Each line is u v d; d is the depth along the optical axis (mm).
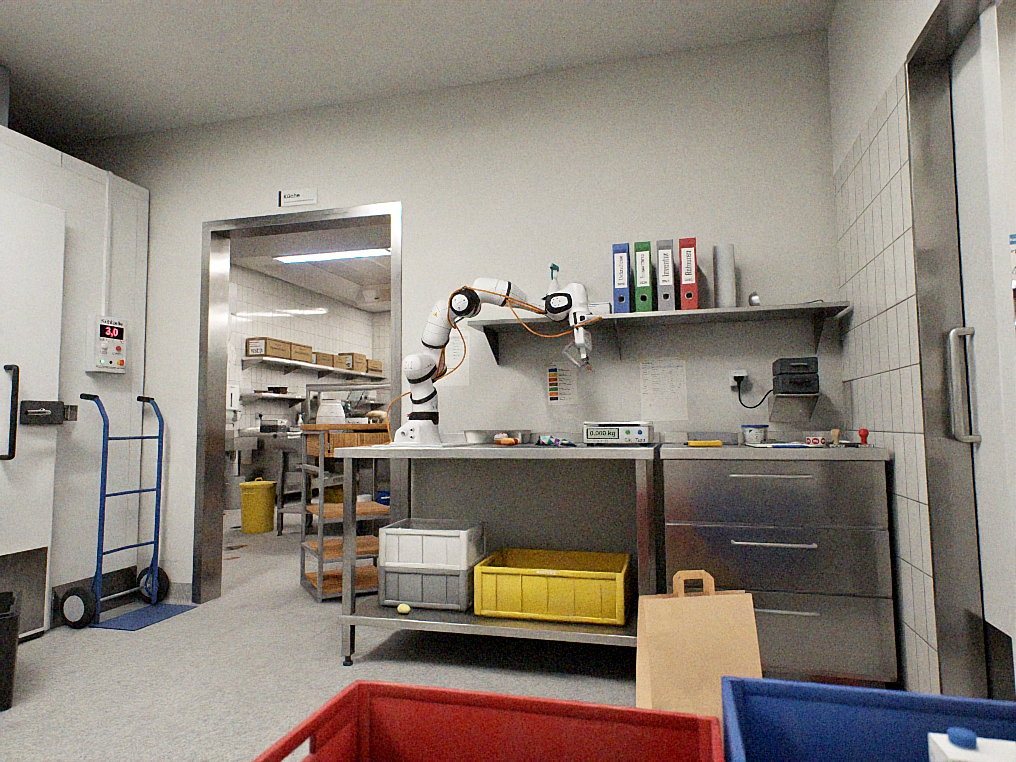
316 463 5731
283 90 3396
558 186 3182
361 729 1090
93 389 3404
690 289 2716
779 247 2897
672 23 2861
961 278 1859
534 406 3136
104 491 3220
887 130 2118
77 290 3332
